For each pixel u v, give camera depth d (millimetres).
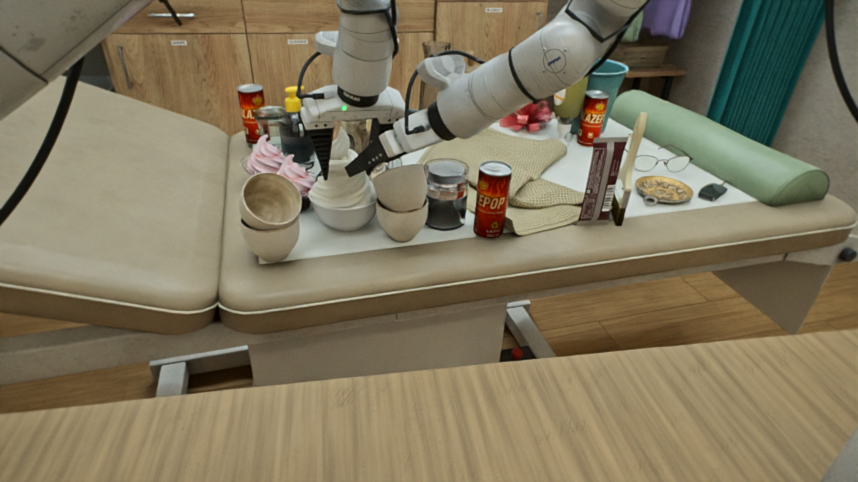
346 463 504
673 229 950
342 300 774
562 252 873
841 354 664
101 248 713
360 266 810
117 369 1520
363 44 632
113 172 885
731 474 513
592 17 595
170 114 1191
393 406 563
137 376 1501
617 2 532
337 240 869
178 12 1944
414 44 2242
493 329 1150
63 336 767
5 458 496
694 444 540
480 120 673
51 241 684
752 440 547
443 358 1153
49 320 1682
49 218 719
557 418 559
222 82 2106
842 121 2245
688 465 519
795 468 522
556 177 1116
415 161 1157
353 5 604
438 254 847
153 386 1472
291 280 773
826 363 649
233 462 500
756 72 2282
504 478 497
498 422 551
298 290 760
